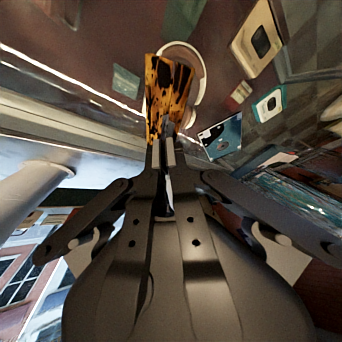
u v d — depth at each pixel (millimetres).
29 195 221
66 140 133
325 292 1352
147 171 54
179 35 249
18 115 100
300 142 1549
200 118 538
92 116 760
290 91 881
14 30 246
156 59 59
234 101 478
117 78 286
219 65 371
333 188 1531
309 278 1476
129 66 332
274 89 293
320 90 925
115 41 286
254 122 1100
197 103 269
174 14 205
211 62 360
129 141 166
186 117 276
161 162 59
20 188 216
